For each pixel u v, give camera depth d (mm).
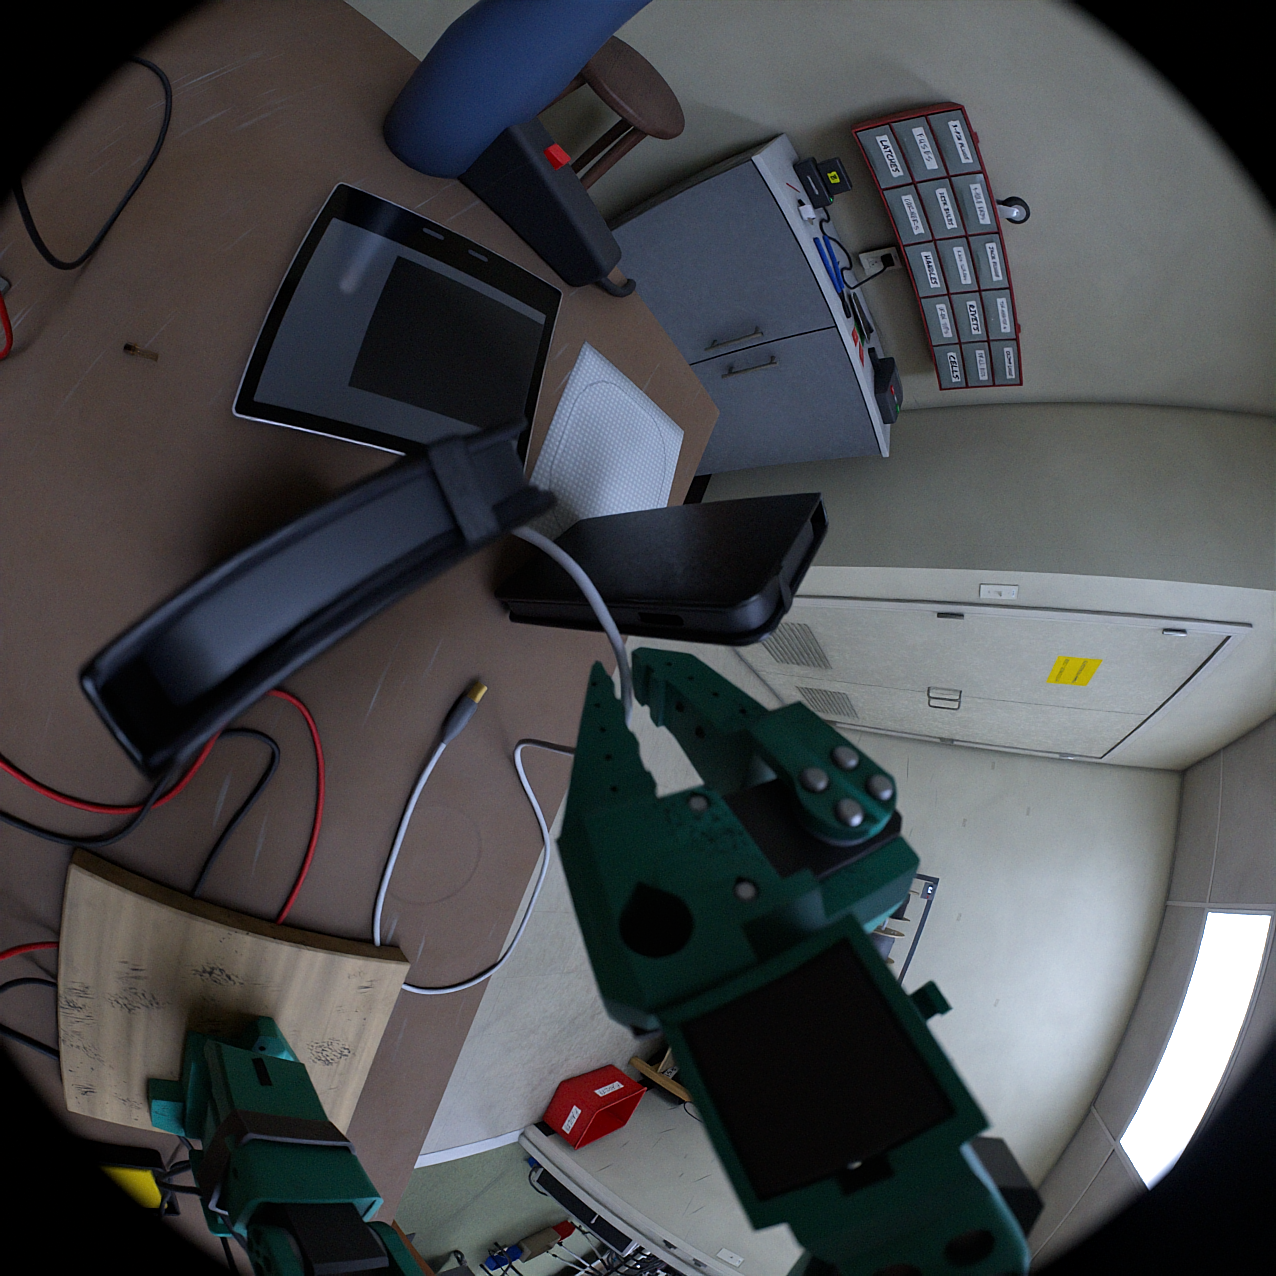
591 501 289
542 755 272
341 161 125
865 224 838
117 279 67
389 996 171
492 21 72
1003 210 541
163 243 77
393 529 59
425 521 62
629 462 312
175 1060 71
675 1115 1682
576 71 114
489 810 244
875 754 2586
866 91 479
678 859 72
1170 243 313
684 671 132
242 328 122
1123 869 1270
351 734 184
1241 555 445
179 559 121
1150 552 658
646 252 849
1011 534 955
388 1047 178
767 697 2587
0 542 53
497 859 248
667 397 341
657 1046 2099
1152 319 522
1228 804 729
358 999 157
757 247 748
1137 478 726
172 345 99
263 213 108
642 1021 56
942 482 1159
